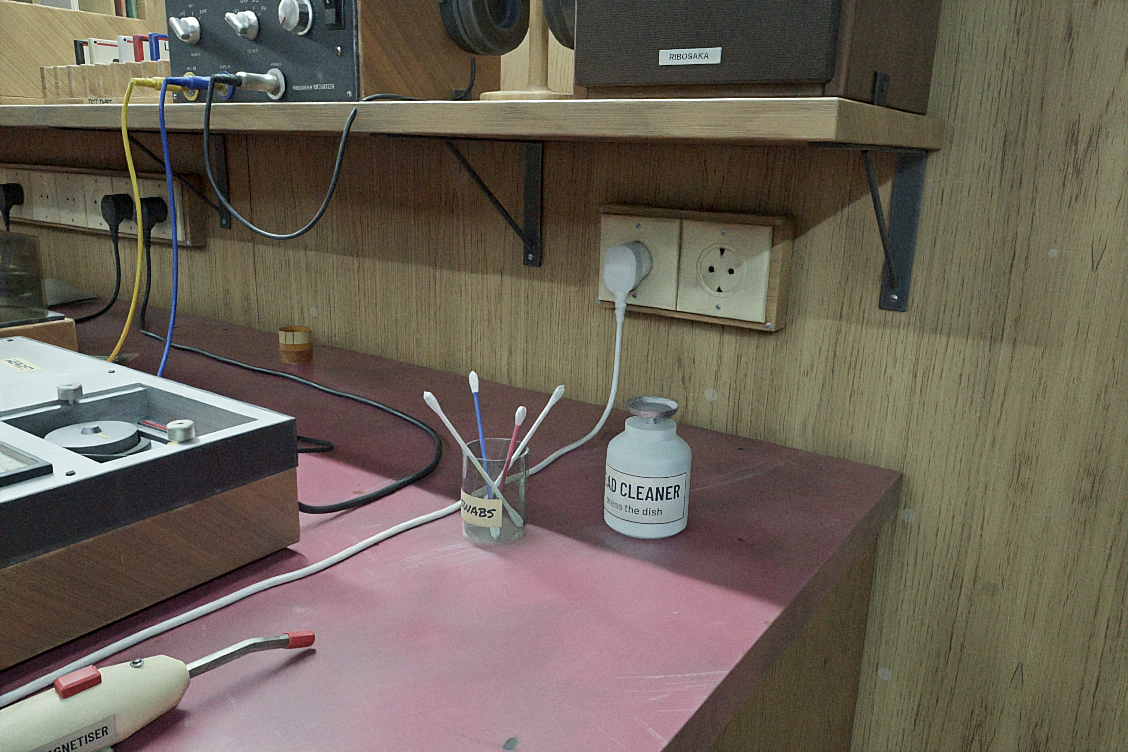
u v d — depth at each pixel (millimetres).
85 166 1387
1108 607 662
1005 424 679
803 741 640
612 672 437
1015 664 710
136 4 1135
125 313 1292
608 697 417
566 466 720
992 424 684
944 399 701
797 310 757
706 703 419
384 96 656
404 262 1021
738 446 782
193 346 1099
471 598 505
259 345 1114
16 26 1004
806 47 482
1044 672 699
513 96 660
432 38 716
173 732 383
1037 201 636
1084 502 658
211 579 518
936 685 752
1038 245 641
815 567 555
